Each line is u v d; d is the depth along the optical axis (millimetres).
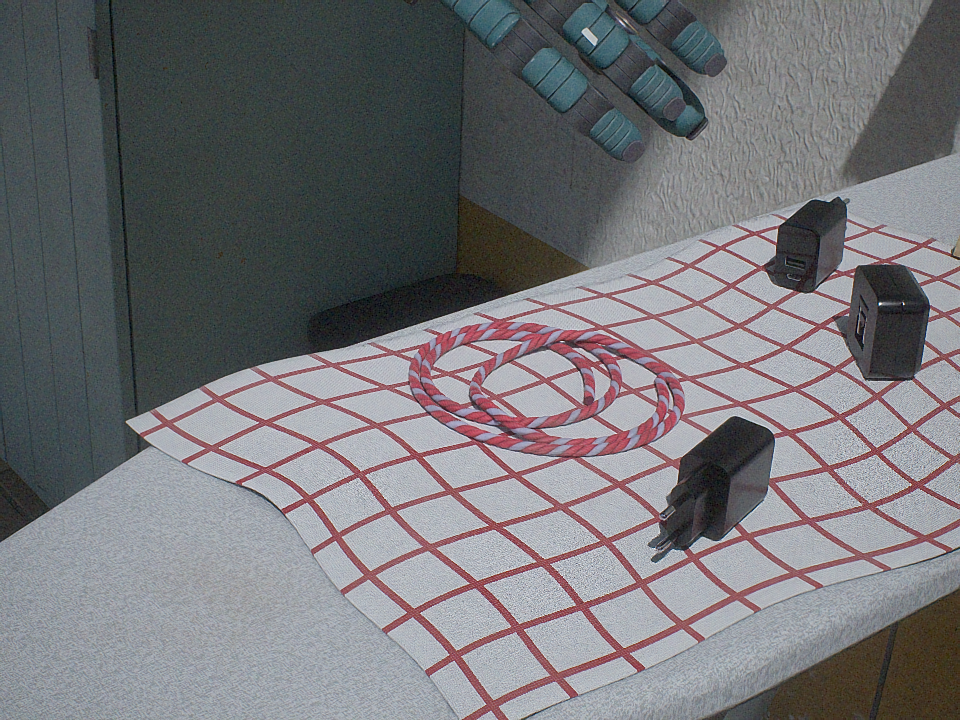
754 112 1725
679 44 1101
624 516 867
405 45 2019
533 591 811
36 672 749
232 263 1994
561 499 878
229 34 1869
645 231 1905
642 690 756
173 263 1945
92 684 744
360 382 971
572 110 1107
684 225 1852
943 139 1549
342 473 891
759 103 1716
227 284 2002
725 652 778
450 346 1002
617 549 842
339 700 741
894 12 1554
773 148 1718
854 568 834
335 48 1960
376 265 2127
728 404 965
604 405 952
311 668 759
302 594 804
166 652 764
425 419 940
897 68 1568
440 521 857
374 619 788
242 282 2014
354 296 2125
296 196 2011
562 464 906
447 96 2087
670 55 1798
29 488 2437
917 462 920
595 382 981
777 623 798
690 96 1151
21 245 2094
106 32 1781
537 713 741
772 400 970
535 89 1108
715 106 1766
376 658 766
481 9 1106
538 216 2049
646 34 1818
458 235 2190
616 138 1120
